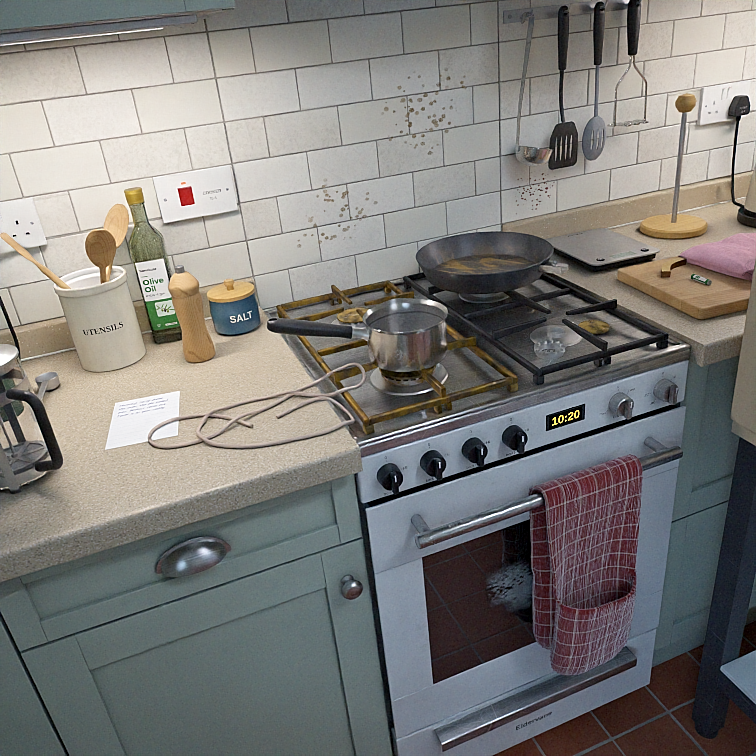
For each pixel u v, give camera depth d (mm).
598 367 1128
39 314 1339
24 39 945
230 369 1215
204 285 1434
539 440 1111
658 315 1243
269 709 1161
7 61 1160
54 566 900
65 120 1225
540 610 1215
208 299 1333
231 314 1321
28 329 1323
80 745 1034
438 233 1584
